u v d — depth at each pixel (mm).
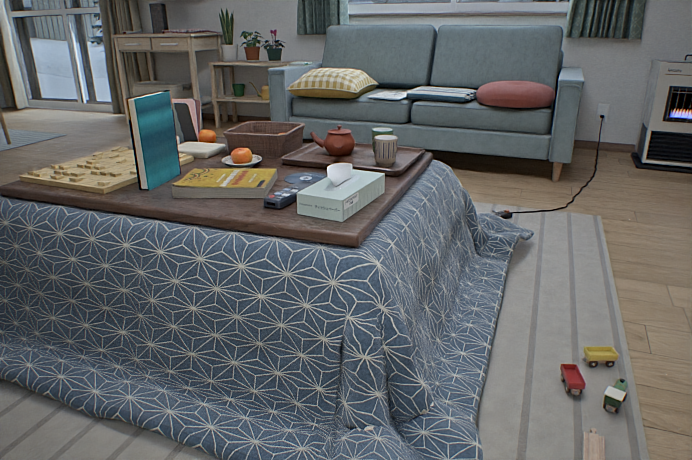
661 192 2595
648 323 1467
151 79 4604
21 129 4288
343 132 1600
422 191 1424
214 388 1117
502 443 1050
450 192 1619
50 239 1258
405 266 1154
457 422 964
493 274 1656
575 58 3319
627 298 1602
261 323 1072
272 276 1058
